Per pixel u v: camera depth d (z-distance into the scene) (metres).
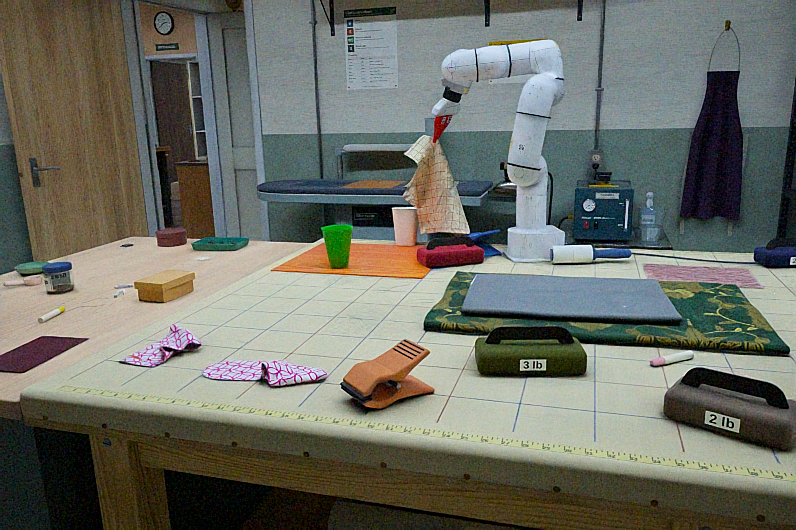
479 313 1.235
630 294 1.304
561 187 3.410
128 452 1.050
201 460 1.034
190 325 1.281
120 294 1.586
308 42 3.618
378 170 3.680
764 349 1.055
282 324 1.272
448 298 1.362
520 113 1.568
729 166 3.098
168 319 1.321
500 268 1.657
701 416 0.820
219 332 1.236
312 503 1.672
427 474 0.826
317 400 0.937
